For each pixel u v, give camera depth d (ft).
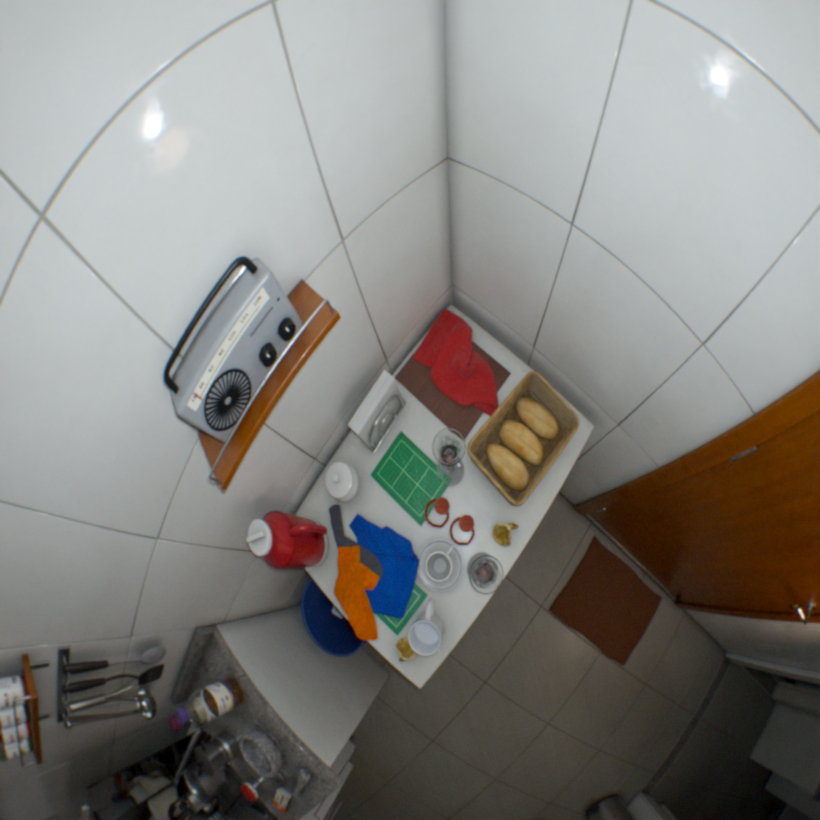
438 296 2.907
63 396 0.294
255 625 2.572
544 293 2.210
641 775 3.524
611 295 1.752
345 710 2.663
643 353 1.871
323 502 2.641
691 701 3.954
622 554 4.891
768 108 0.291
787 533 1.427
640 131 0.834
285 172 0.911
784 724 2.548
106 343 0.462
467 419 2.841
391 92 1.014
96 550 0.550
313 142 0.917
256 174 0.788
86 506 0.479
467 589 2.493
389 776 3.708
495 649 4.511
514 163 1.473
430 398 2.884
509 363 2.993
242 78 0.419
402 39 0.773
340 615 4.001
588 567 4.824
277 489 2.209
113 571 0.681
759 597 2.209
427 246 2.259
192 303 0.847
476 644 4.532
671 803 3.060
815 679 1.416
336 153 1.067
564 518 5.057
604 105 0.850
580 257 1.716
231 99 0.448
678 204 0.972
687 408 1.834
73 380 0.333
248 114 0.557
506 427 2.676
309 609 3.512
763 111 0.317
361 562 2.496
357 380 2.532
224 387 1.009
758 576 2.060
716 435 1.722
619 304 1.752
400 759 3.851
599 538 4.969
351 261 1.683
